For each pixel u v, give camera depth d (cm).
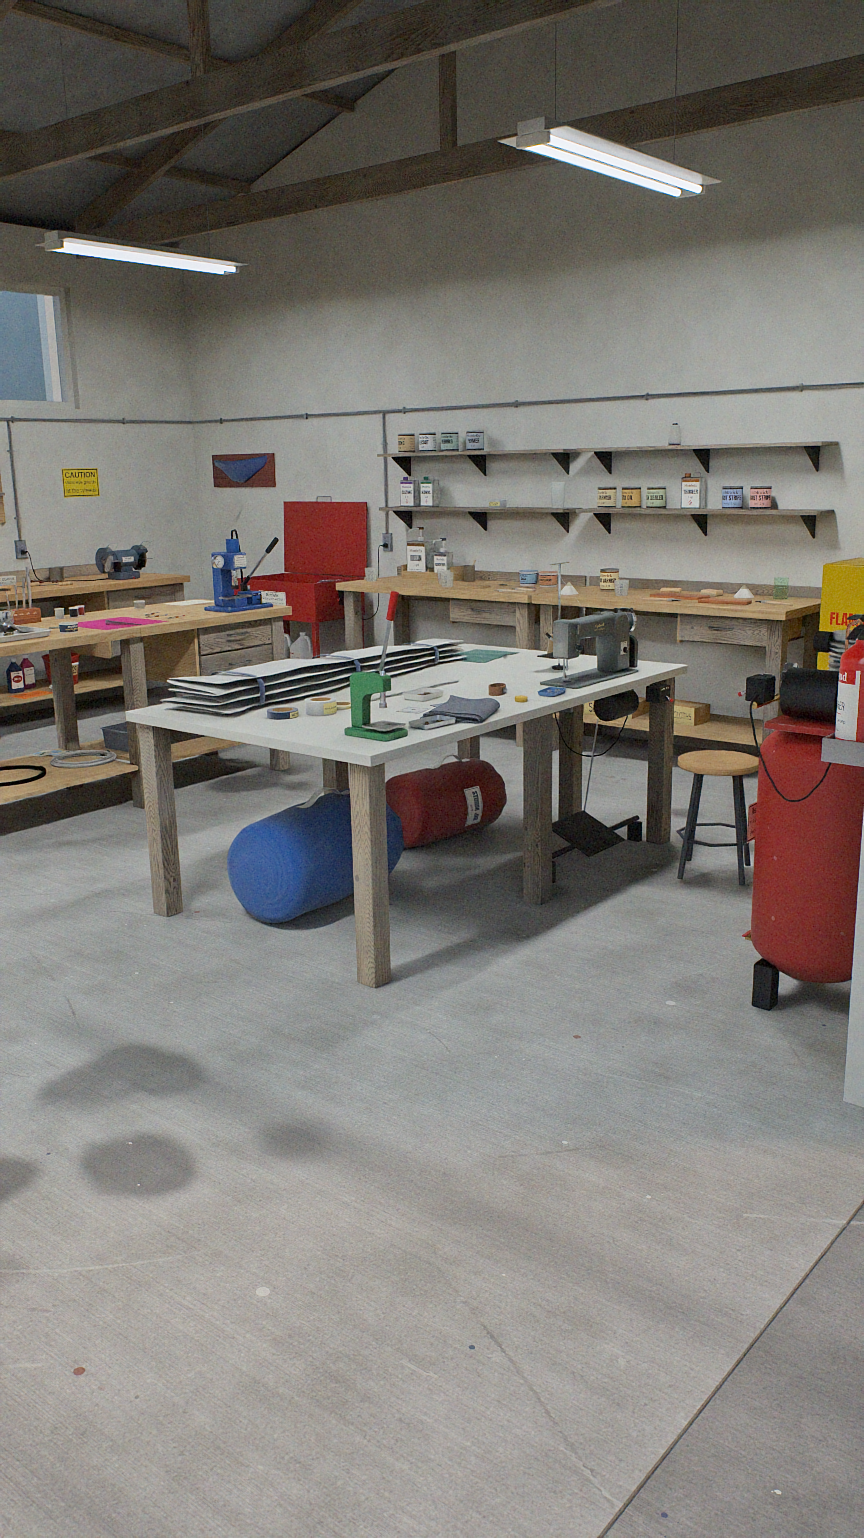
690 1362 224.1
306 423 847.8
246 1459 204.2
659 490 669.0
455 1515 192.5
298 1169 288.3
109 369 859.4
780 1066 332.4
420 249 756.7
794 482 635.2
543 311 709.9
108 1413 214.8
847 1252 254.2
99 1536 190.0
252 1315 238.9
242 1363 226.1
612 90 655.6
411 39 429.7
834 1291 242.4
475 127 714.2
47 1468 203.2
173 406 906.4
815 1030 352.9
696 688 695.8
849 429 611.8
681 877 478.4
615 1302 240.5
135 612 636.3
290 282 830.9
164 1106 318.0
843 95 495.4
